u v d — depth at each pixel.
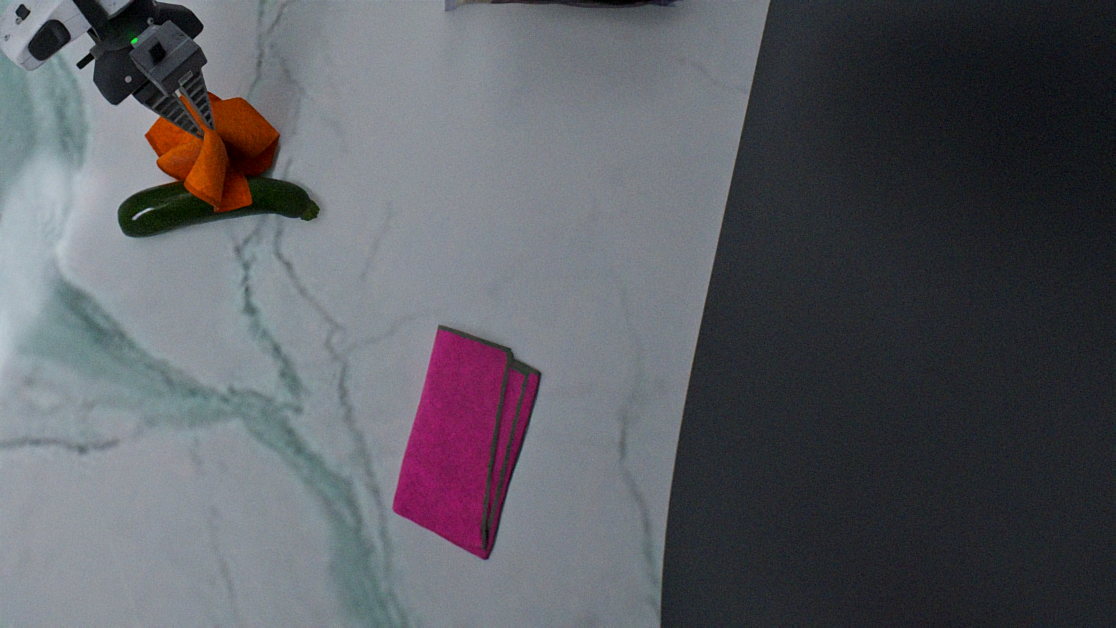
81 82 0.848
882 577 0.532
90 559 0.679
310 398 0.734
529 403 0.730
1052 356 0.492
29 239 0.782
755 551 0.611
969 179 0.561
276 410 0.729
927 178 0.588
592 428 0.731
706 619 0.639
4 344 0.744
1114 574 0.461
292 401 0.732
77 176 0.808
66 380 0.733
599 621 0.678
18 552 0.680
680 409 0.740
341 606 0.672
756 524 0.615
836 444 0.574
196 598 0.671
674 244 0.800
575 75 0.870
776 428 0.624
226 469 0.709
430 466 0.700
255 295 0.768
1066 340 0.490
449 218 0.803
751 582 0.608
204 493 0.701
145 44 0.558
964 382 0.518
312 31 0.881
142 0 0.603
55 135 0.824
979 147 0.565
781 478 0.606
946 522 0.510
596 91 0.863
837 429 0.577
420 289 0.775
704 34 0.895
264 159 0.808
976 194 0.553
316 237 0.791
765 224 0.737
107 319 0.755
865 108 0.674
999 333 0.512
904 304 0.564
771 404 0.637
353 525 0.695
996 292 0.521
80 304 0.760
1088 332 0.485
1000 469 0.496
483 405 0.722
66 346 0.745
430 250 0.790
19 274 0.769
